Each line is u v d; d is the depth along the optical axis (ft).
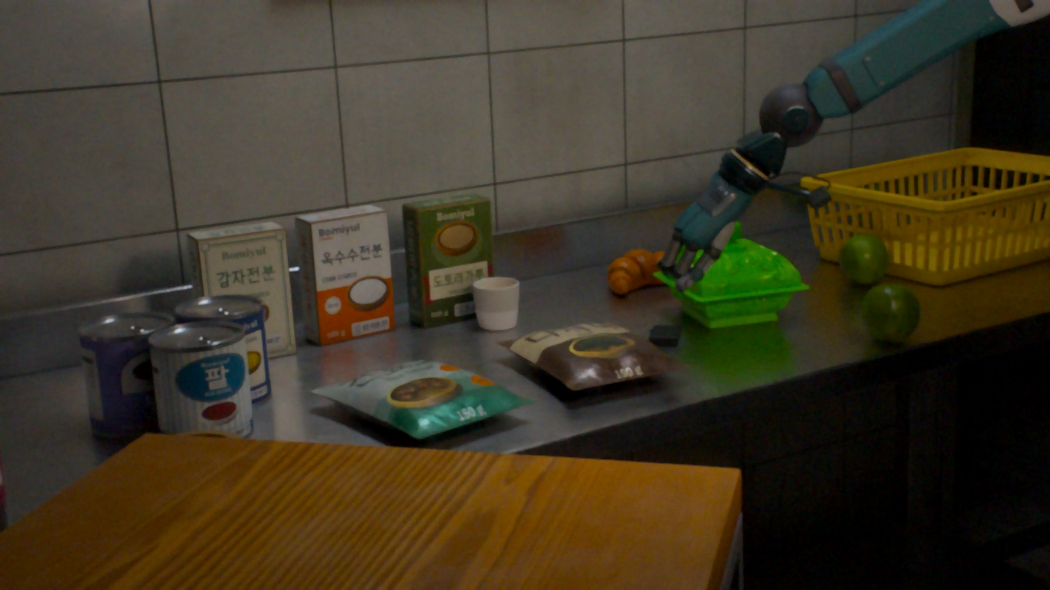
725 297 5.923
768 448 8.376
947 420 9.166
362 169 6.563
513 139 6.970
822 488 8.695
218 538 3.116
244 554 3.030
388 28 6.485
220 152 6.183
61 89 5.779
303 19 6.259
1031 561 9.887
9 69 5.662
